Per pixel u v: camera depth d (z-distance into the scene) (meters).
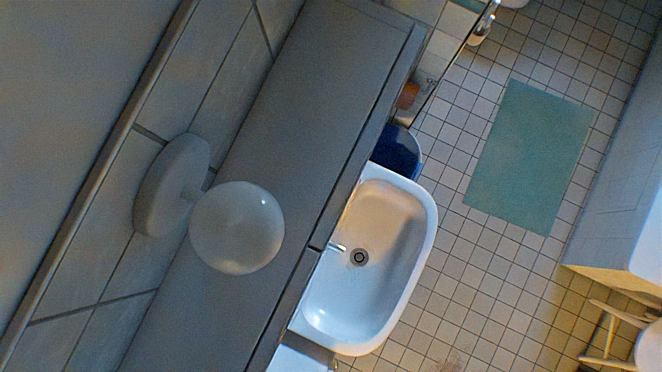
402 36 0.585
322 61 0.583
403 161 2.428
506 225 2.415
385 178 1.576
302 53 0.584
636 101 2.393
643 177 2.012
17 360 0.328
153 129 0.365
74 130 0.286
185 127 0.420
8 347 0.310
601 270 2.051
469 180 2.436
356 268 1.684
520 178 2.426
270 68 0.581
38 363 0.359
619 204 2.098
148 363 0.548
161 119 0.370
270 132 0.574
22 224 0.280
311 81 0.580
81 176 0.316
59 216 0.312
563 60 2.497
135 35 0.301
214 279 0.557
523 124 2.453
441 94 2.480
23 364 0.338
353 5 0.590
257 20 0.468
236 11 0.410
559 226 2.411
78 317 0.389
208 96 0.439
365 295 1.673
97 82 0.286
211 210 0.286
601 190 2.322
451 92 2.481
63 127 0.275
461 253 2.400
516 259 2.396
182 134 0.418
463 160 2.446
